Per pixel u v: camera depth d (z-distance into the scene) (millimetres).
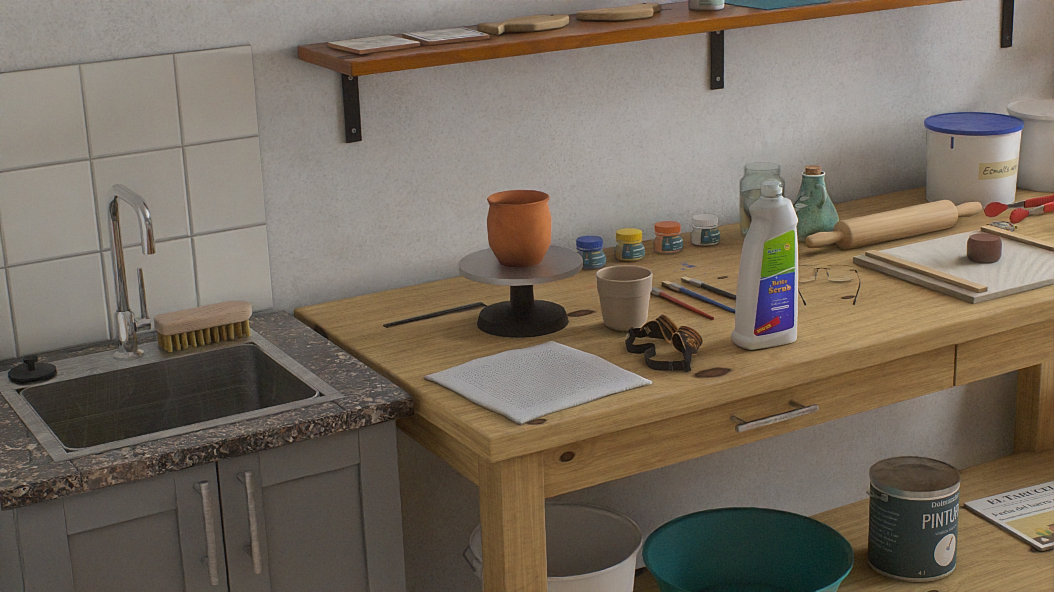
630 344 2503
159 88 2591
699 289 2807
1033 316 2683
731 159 3202
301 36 2695
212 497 2264
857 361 2509
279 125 2714
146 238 2347
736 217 3243
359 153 2799
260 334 2656
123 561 2229
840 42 3267
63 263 2582
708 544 3132
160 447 2209
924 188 3428
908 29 3348
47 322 2592
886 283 2802
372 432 2366
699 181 3176
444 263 2935
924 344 2573
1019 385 3693
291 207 2760
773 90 3212
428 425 2511
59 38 2500
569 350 2514
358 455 2364
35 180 2528
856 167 3368
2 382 2473
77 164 2555
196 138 2642
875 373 2611
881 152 3392
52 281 2580
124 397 2530
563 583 2619
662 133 3104
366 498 2388
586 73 2988
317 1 2694
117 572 2228
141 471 2180
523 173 2972
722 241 3091
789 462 3475
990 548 3244
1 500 2093
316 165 2765
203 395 2595
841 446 3540
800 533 3097
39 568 2162
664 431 2423
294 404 2342
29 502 2112
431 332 2636
